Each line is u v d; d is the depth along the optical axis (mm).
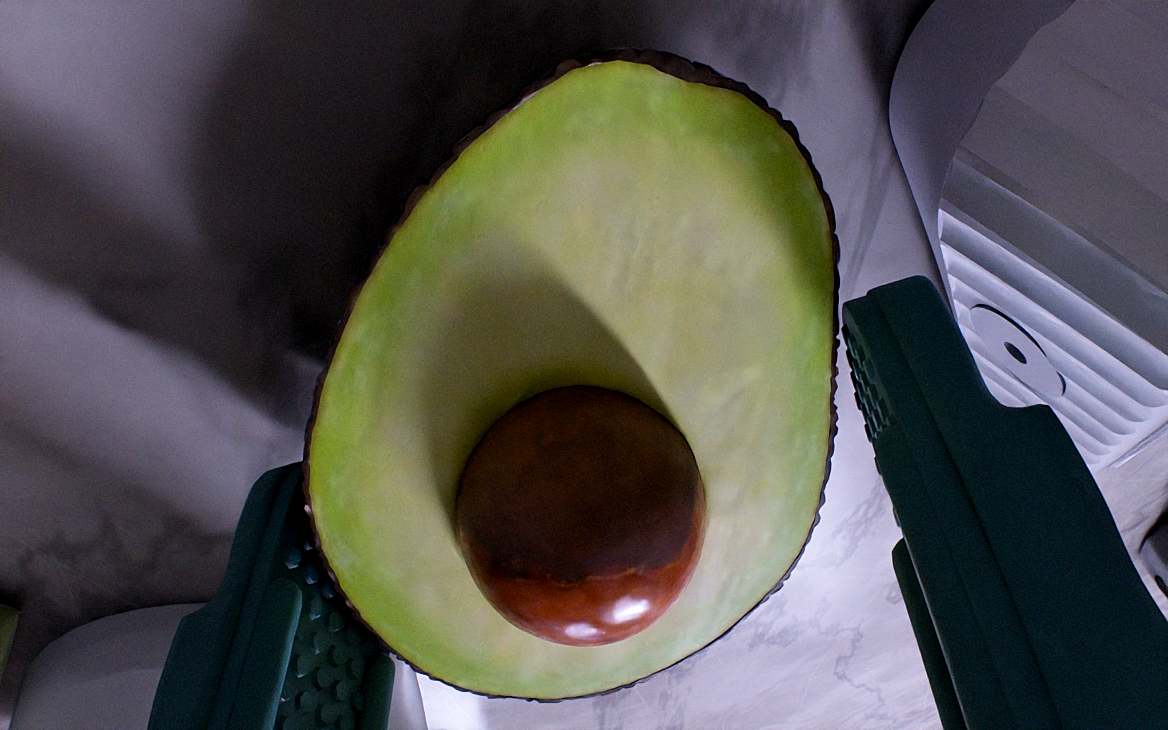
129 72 78
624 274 82
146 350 104
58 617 139
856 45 100
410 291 80
